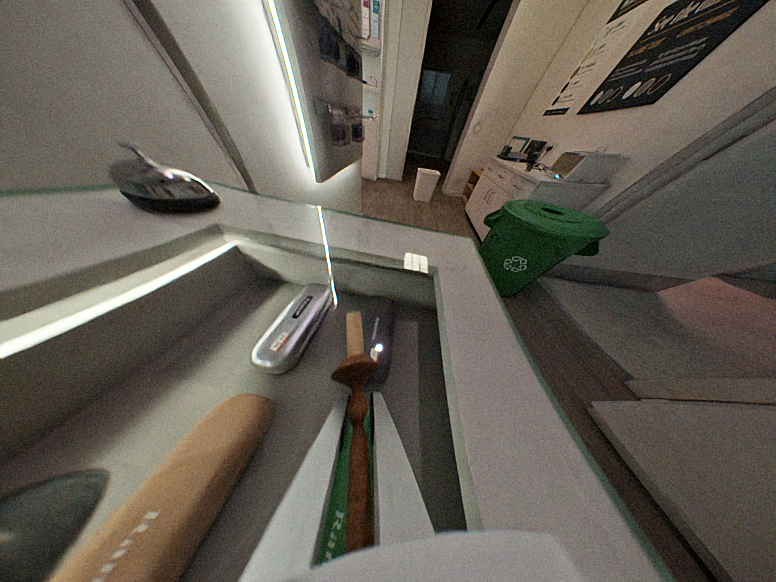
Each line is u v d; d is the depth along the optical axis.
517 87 2.611
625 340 1.408
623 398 1.101
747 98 1.115
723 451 0.713
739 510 0.705
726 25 1.285
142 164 0.273
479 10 4.326
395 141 3.409
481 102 2.714
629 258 1.653
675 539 0.810
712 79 1.237
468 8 4.308
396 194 3.184
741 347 1.548
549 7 2.297
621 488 0.851
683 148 1.200
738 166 1.216
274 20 0.596
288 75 0.659
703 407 0.733
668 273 1.743
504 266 1.337
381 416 0.109
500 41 2.529
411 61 2.776
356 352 0.140
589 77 1.894
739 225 1.441
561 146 1.903
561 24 2.351
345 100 0.970
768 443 0.670
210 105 0.470
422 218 2.559
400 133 3.317
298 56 0.603
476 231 2.423
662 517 0.834
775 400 0.895
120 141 0.264
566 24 2.352
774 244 1.530
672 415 0.774
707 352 1.460
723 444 0.712
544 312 1.483
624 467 0.897
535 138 2.297
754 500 0.689
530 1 2.278
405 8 2.555
